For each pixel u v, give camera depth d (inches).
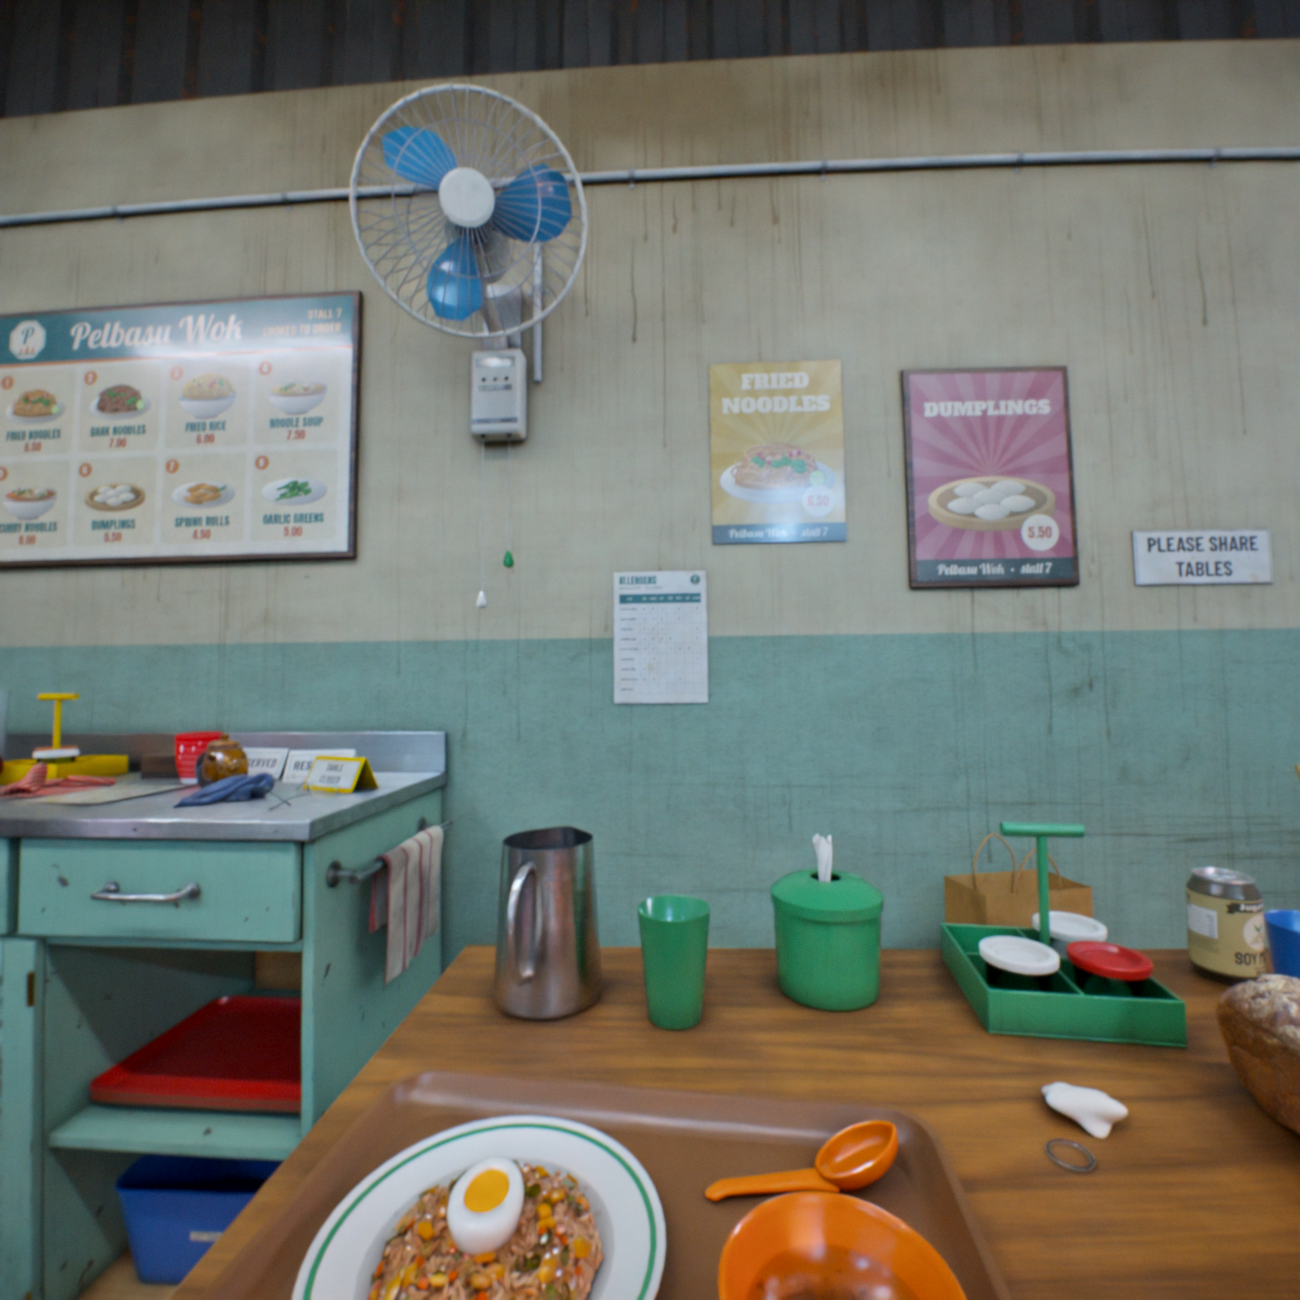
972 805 52.07
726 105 56.74
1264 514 52.12
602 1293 12.43
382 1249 13.61
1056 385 53.19
